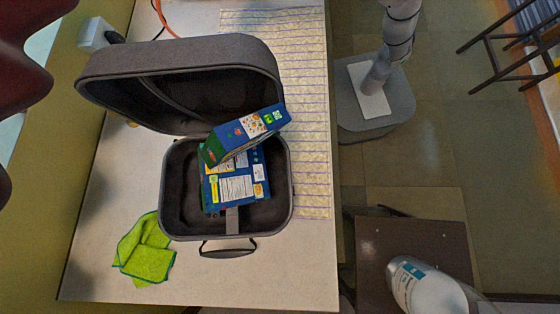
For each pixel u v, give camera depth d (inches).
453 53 55.46
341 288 29.95
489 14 58.14
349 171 48.61
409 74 54.50
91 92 10.90
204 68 9.00
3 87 11.79
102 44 20.90
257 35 24.18
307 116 21.12
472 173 46.99
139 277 17.51
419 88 53.28
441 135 49.71
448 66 54.51
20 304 15.89
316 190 19.11
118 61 9.43
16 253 15.67
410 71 54.72
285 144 16.59
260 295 17.29
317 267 17.61
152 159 21.02
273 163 19.75
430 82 53.56
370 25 59.33
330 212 18.54
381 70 32.77
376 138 49.38
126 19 25.87
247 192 14.65
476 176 46.77
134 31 25.64
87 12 21.05
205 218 18.73
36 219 16.88
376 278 21.59
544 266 41.49
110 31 21.13
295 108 21.43
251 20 24.82
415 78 54.10
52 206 17.99
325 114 21.08
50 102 17.87
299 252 18.00
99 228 19.48
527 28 50.61
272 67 10.16
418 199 46.14
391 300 21.01
